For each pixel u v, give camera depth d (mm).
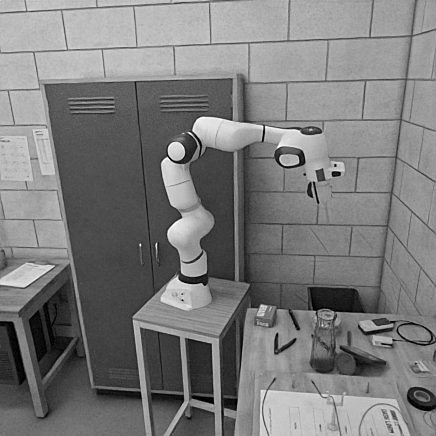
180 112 1761
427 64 1749
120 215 1970
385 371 1313
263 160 2248
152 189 1902
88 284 2134
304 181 2258
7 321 2182
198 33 2066
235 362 2185
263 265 2470
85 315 2206
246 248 2445
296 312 1654
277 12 1986
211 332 1499
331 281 2448
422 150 1790
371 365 1341
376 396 1189
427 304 1707
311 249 2393
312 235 2362
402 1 1903
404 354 1389
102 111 1803
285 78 2086
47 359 2783
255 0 1981
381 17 1937
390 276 2220
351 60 2017
